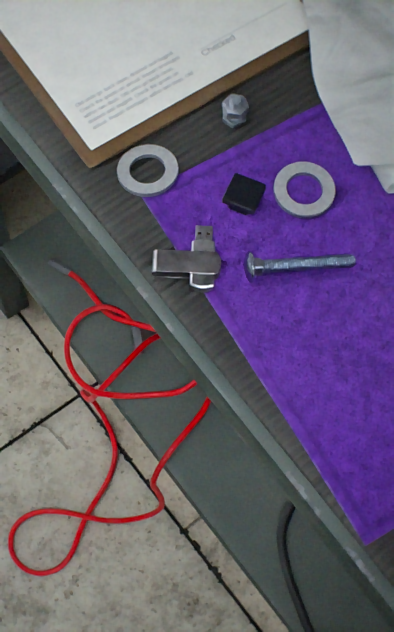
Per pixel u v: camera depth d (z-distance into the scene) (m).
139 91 0.848
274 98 0.848
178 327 0.786
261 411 0.757
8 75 0.864
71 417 1.650
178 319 0.787
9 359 1.686
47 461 1.626
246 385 0.764
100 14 0.877
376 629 1.303
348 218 0.804
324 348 0.768
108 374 1.434
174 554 1.570
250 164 0.823
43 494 1.608
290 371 0.763
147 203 0.813
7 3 0.885
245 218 0.806
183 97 0.845
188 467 1.386
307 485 0.741
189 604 1.543
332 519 0.732
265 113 0.844
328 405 0.753
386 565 0.715
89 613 1.543
